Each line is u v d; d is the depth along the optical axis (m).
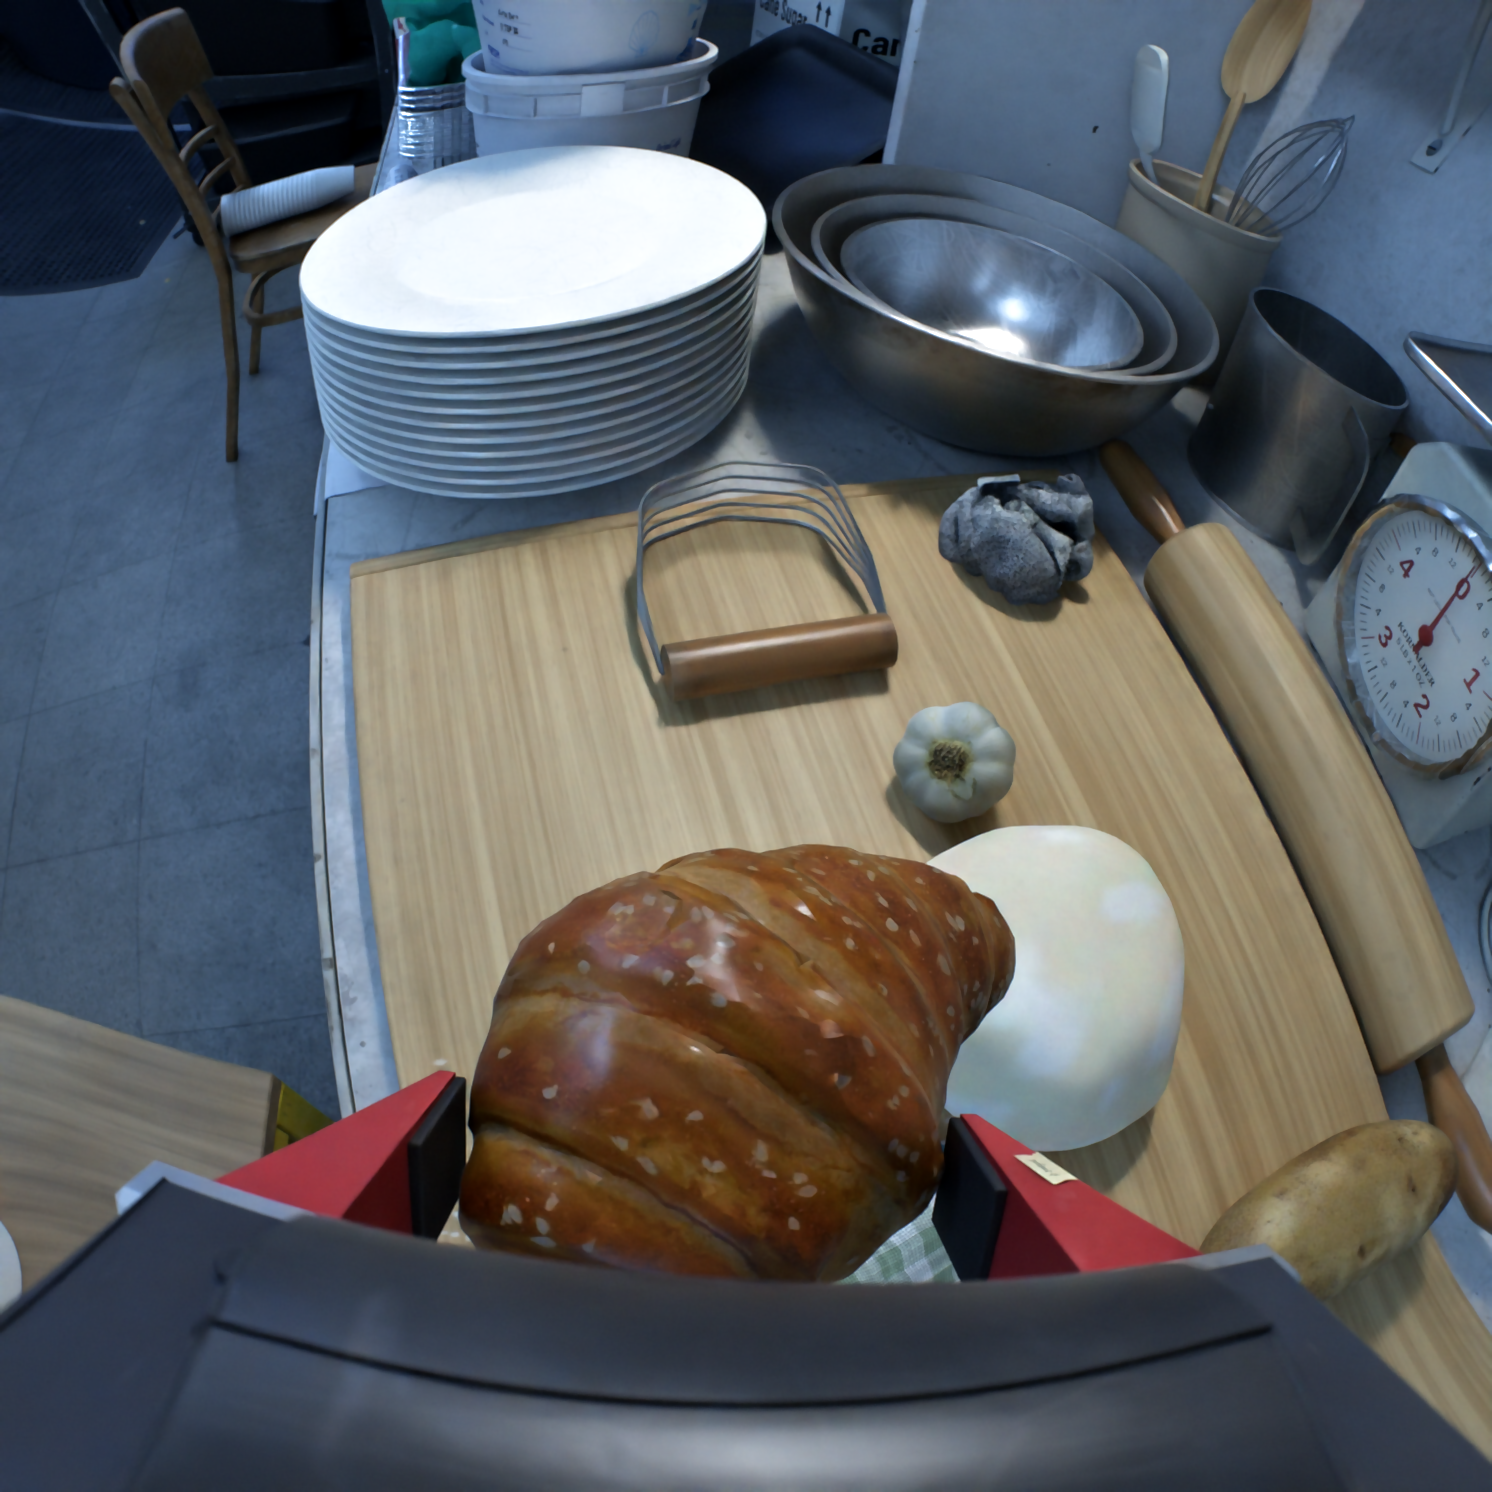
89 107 2.885
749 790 0.409
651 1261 0.133
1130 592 0.497
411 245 0.477
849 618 0.435
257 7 1.779
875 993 0.161
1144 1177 0.332
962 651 0.461
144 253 2.209
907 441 0.578
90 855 1.180
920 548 0.496
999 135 0.584
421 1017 0.343
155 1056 0.434
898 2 0.696
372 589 0.449
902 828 0.406
